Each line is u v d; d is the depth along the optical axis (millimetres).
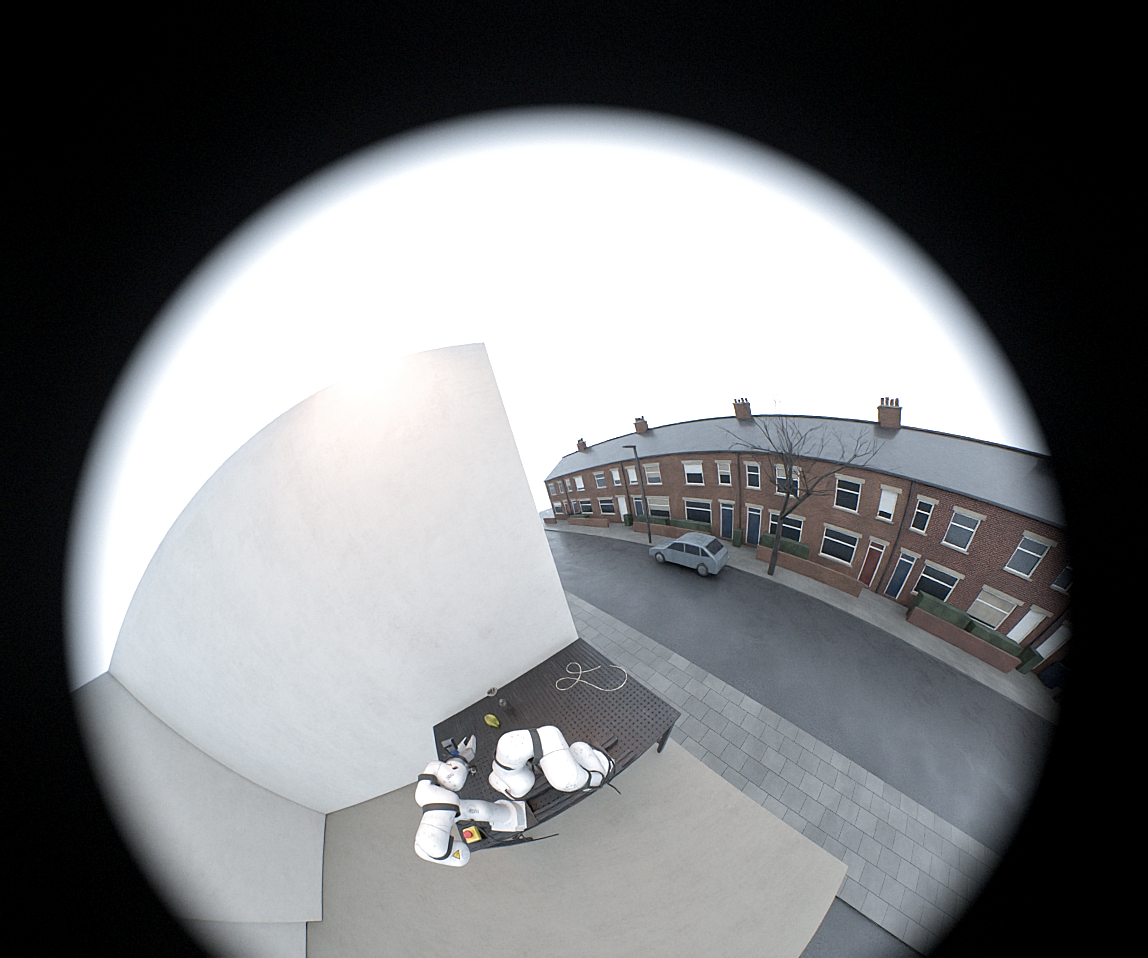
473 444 750
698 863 409
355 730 781
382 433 474
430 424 587
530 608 1282
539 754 380
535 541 1142
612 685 1064
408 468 632
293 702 453
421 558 836
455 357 437
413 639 932
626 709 922
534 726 961
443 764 425
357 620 710
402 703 976
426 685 1048
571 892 430
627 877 471
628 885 420
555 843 764
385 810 844
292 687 454
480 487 867
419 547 812
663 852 560
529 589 1233
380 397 367
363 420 380
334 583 585
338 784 665
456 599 1010
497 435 787
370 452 483
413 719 1048
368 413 377
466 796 645
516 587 1182
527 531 1094
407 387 415
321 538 478
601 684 1089
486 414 702
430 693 1078
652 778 1040
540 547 1172
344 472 443
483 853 683
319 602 546
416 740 1098
